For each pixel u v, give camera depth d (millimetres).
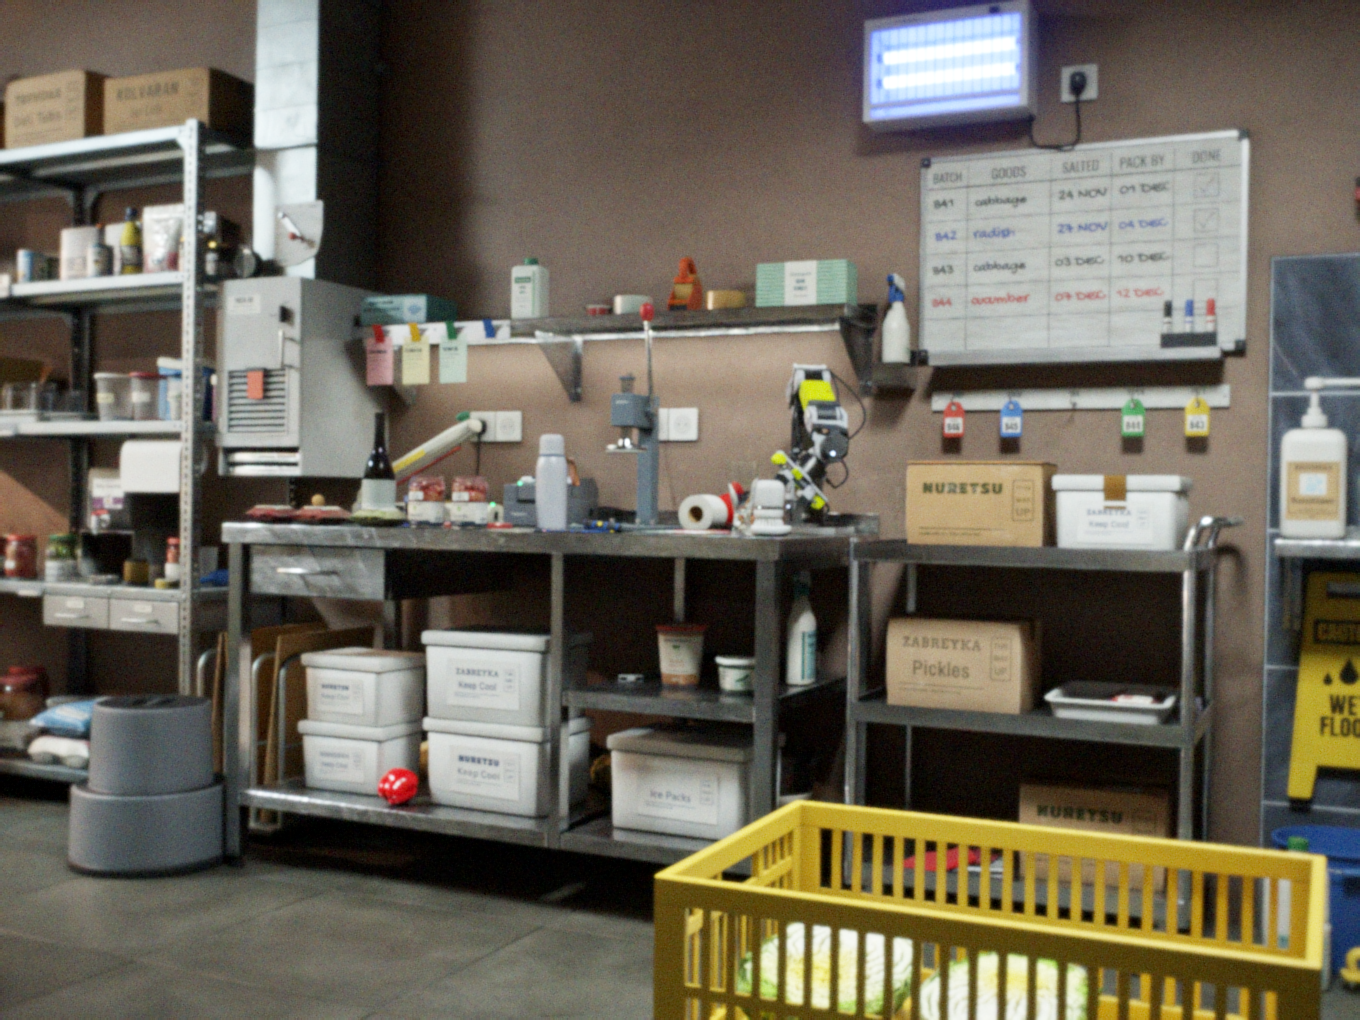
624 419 3438
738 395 3722
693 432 3768
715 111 3748
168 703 3687
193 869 3497
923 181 3484
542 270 3780
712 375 3754
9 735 4327
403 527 3446
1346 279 3086
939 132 3487
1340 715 3067
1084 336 3322
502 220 4035
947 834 1654
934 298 3477
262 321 3900
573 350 3910
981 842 1637
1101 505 2947
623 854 3076
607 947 2972
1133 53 3287
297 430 3848
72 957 2845
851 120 3585
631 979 2775
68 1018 2512
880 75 3503
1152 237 3255
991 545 2912
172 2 4580
